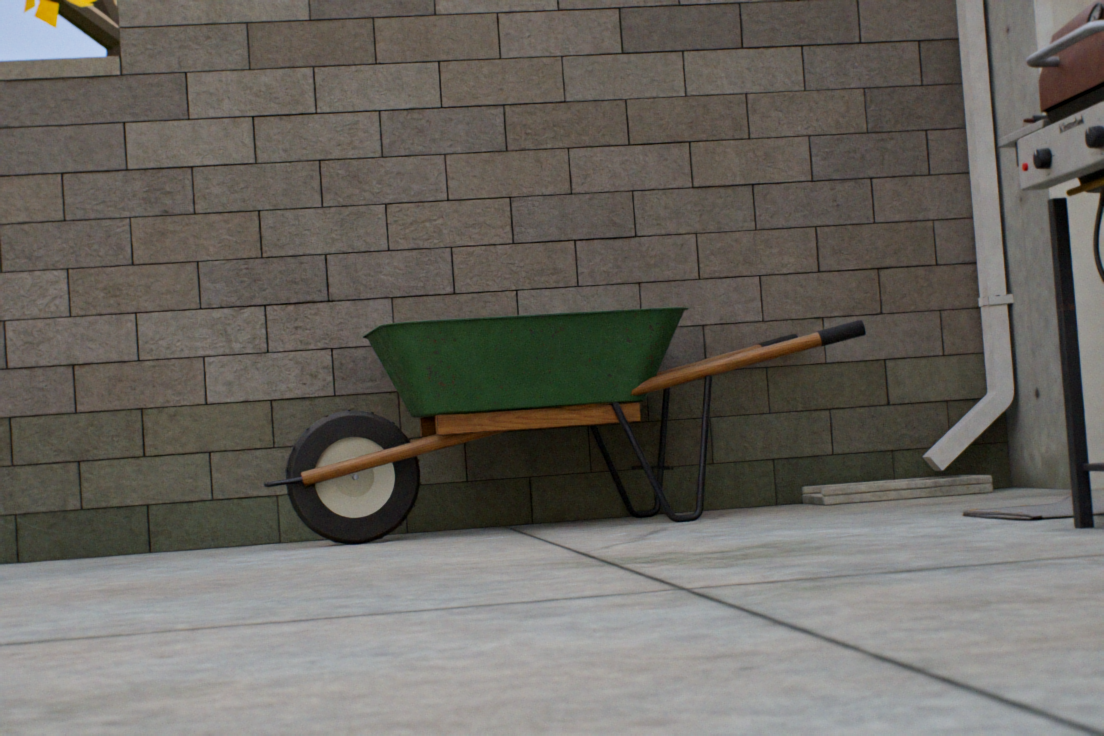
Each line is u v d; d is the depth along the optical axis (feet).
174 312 19.509
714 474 20.150
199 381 19.510
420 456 19.753
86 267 19.442
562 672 7.080
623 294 20.122
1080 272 18.997
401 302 19.820
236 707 6.733
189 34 19.672
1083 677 6.010
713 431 20.166
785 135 20.436
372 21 19.928
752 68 20.438
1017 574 9.862
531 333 17.642
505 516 19.840
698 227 20.274
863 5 20.620
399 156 19.918
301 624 9.884
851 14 20.597
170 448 19.424
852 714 5.589
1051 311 19.203
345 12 19.895
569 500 19.926
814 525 15.826
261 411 19.562
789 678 6.472
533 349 17.701
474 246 19.942
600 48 20.233
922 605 8.615
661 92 20.297
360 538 18.062
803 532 14.938
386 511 18.126
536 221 20.032
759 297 20.306
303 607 10.990
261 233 19.659
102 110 19.514
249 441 19.531
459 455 19.806
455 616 9.720
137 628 10.350
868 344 20.438
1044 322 19.400
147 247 19.504
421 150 19.928
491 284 19.944
